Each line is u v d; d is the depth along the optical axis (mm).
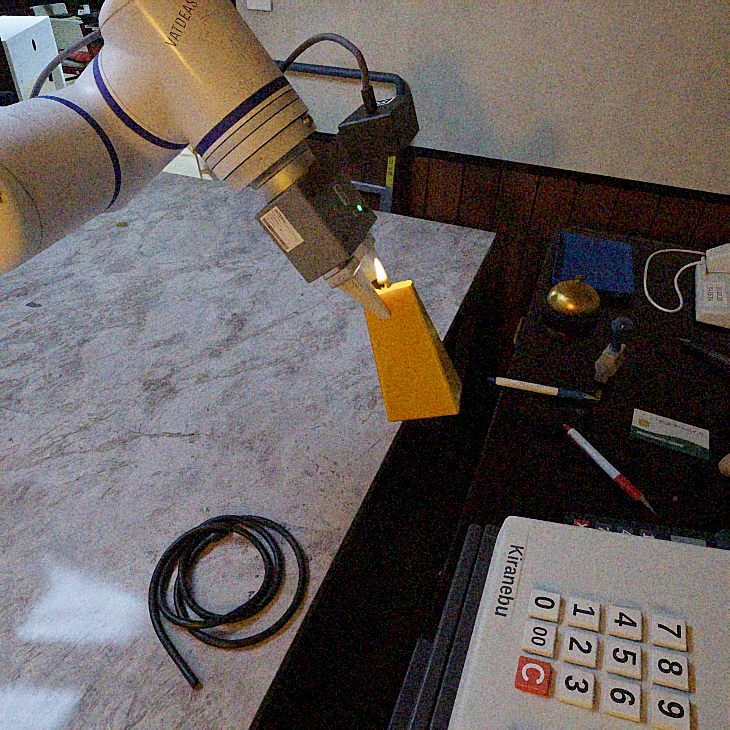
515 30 1284
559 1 1225
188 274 1141
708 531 576
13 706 511
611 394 743
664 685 309
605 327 869
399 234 1321
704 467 645
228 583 614
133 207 1393
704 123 1249
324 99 1533
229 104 455
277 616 587
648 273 1013
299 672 1325
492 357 1787
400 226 1356
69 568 621
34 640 558
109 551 640
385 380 609
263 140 466
